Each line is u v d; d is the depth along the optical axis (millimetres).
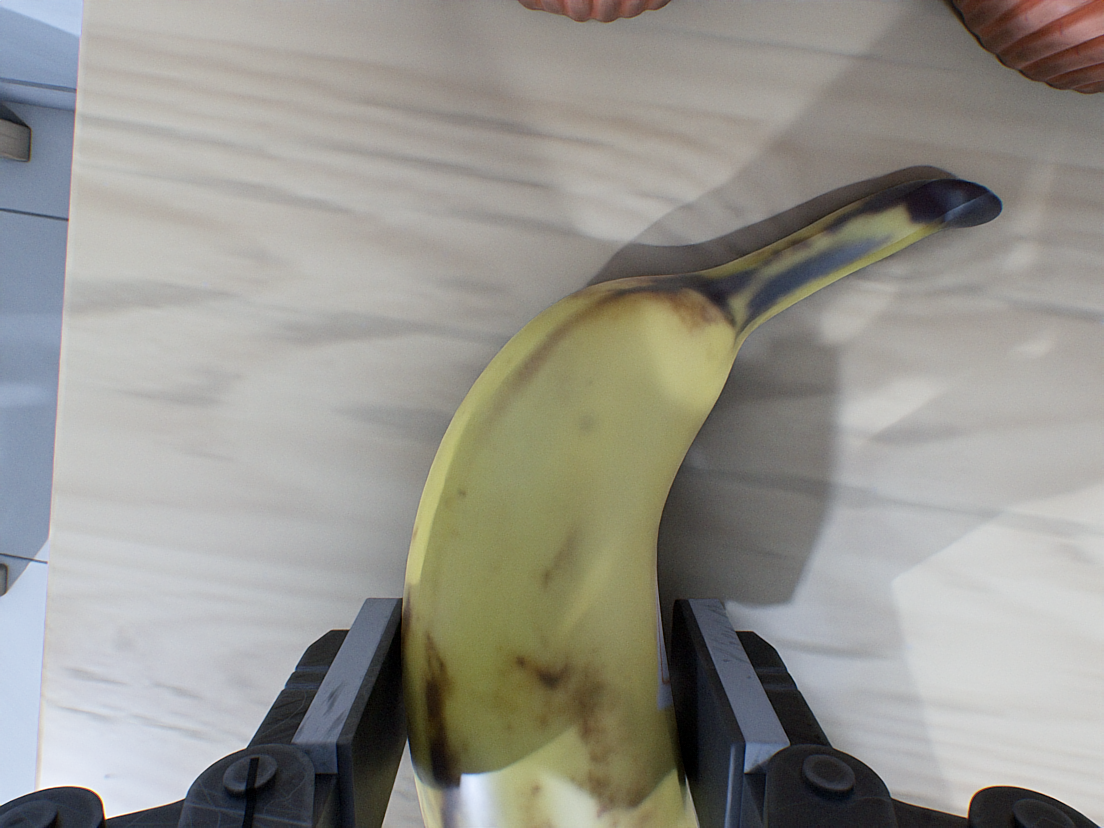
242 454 124
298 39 115
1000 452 117
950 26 109
